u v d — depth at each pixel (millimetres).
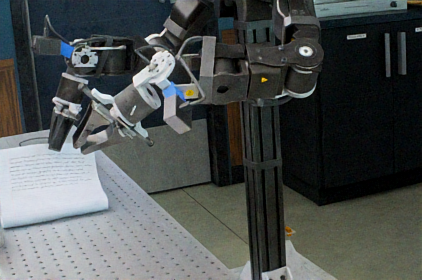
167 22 1598
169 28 1590
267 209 1524
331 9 3333
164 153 3820
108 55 1497
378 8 3428
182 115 1068
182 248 1223
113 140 1187
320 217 3349
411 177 3668
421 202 3422
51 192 1445
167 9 3660
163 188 3860
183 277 1112
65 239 1297
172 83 1107
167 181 3860
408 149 3535
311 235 3151
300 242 3087
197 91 1123
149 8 3624
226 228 3310
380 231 3126
